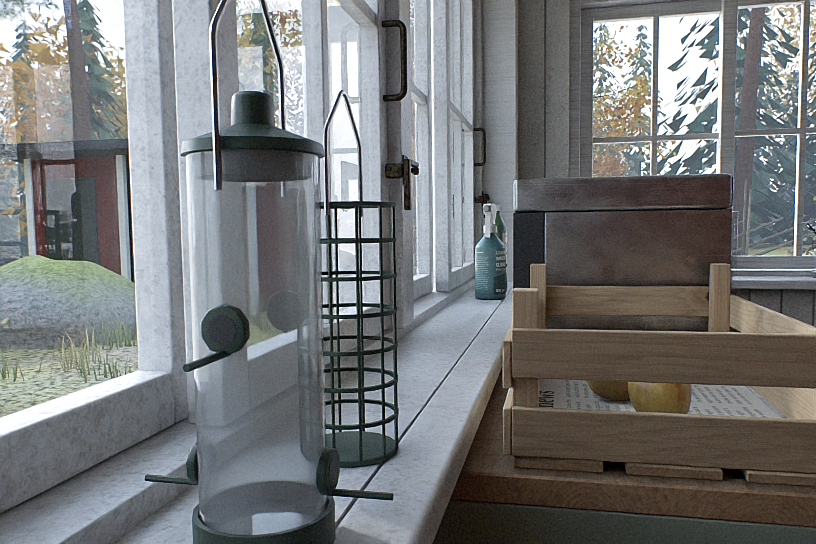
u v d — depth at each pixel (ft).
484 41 7.004
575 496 1.928
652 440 1.917
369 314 1.627
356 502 1.447
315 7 2.486
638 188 3.391
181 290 1.817
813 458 1.828
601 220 3.442
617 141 7.871
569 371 1.953
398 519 1.351
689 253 3.362
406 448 1.786
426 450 1.767
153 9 1.714
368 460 1.657
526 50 7.456
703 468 1.924
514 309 2.006
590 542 1.929
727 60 7.392
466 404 2.221
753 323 2.769
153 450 1.607
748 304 2.842
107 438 1.520
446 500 1.599
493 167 7.085
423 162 5.316
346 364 2.671
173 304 1.780
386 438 1.821
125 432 1.584
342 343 2.693
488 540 1.995
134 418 1.617
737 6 7.331
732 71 7.390
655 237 3.392
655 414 1.915
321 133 2.519
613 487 1.903
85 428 1.449
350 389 1.625
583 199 3.454
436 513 1.466
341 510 1.398
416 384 2.514
